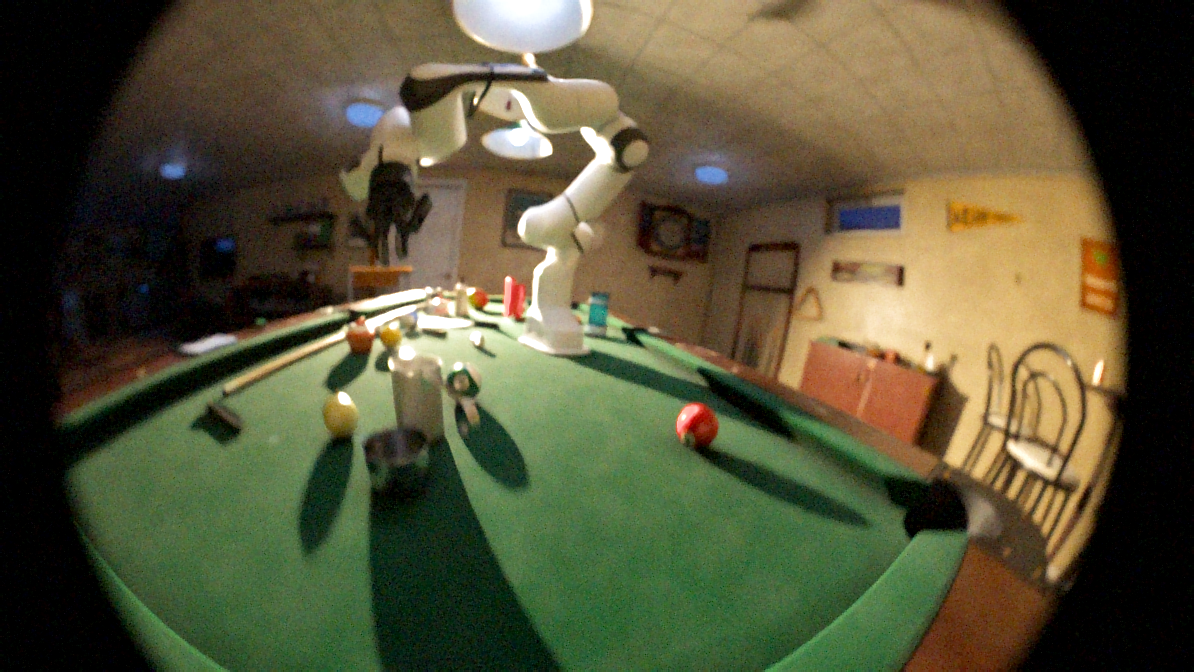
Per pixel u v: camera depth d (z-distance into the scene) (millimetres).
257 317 2172
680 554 185
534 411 417
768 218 2634
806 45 600
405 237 332
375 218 320
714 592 147
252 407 243
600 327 1065
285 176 2067
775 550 179
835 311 1909
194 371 208
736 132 1528
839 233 1909
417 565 145
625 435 375
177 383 171
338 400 254
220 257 1920
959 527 120
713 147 1828
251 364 359
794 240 2317
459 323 992
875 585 90
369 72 948
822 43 546
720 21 655
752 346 2825
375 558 138
